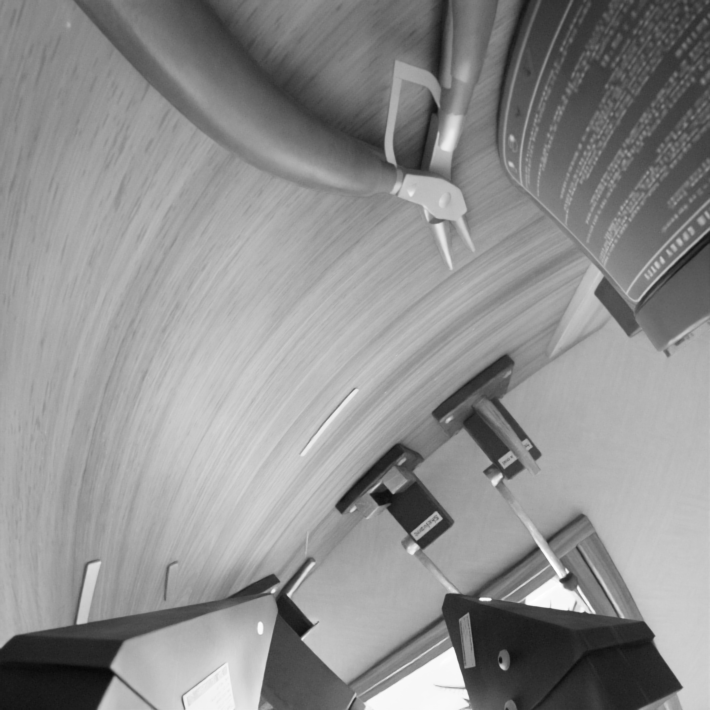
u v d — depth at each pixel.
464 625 0.112
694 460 0.436
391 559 0.565
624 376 0.402
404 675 0.707
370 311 0.093
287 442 0.140
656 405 0.412
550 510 0.506
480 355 0.218
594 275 0.150
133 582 0.103
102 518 0.063
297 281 0.057
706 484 0.448
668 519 0.484
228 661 0.064
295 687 0.288
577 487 0.486
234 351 0.064
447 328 0.144
